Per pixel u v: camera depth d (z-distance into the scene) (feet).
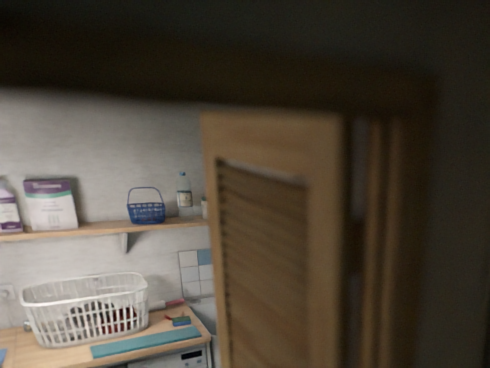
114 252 8.576
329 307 2.712
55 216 7.472
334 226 2.503
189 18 1.494
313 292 2.843
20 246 7.724
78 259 8.274
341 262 2.569
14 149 7.281
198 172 8.981
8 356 6.970
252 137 3.166
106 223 8.132
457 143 2.335
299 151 2.668
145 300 7.863
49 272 8.082
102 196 8.178
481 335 2.981
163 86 1.481
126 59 1.396
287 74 1.688
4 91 1.380
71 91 1.471
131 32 1.382
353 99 1.874
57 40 1.291
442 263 2.553
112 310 7.785
